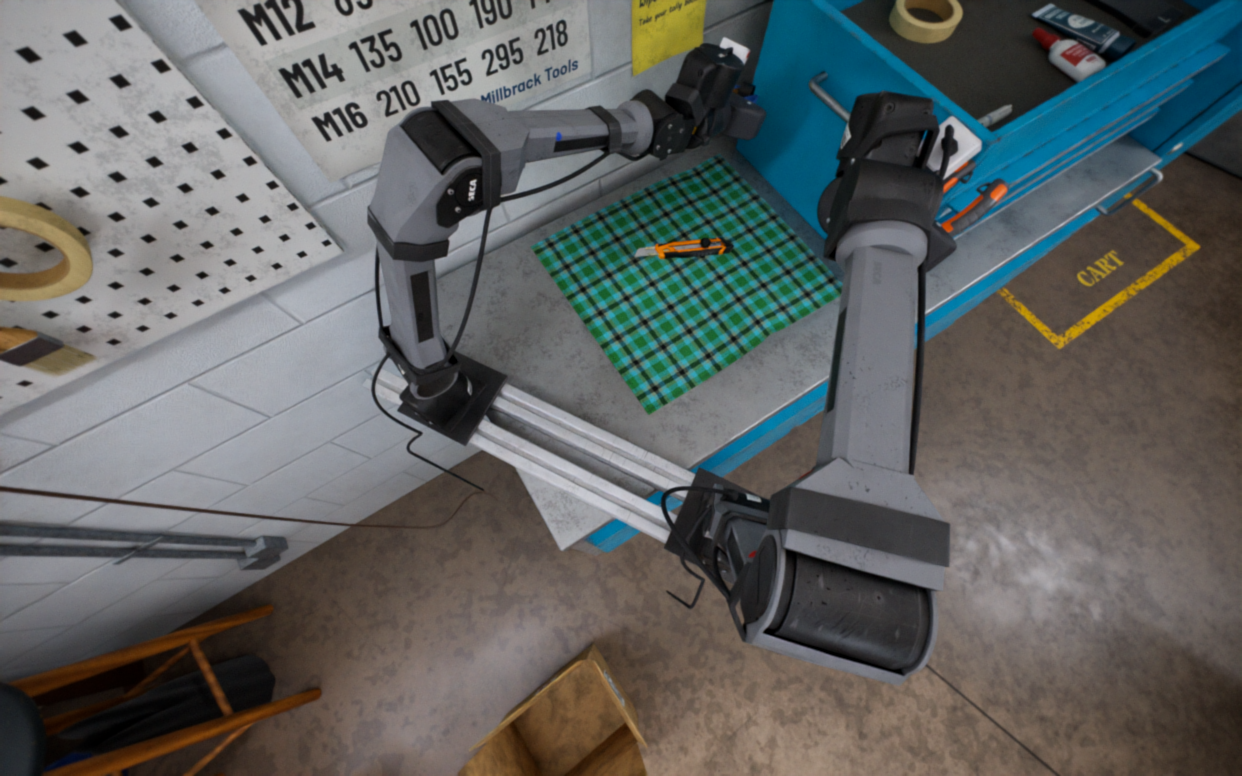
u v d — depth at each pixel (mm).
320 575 1624
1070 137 716
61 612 1130
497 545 1651
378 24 533
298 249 682
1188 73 762
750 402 778
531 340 826
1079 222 1045
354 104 585
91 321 605
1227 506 1664
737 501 531
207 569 1356
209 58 479
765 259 879
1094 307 1959
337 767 1427
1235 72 832
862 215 312
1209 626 1530
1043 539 1633
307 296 781
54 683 981
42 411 689
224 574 1441
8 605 1002
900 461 258
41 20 389
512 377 801
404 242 431
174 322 668
